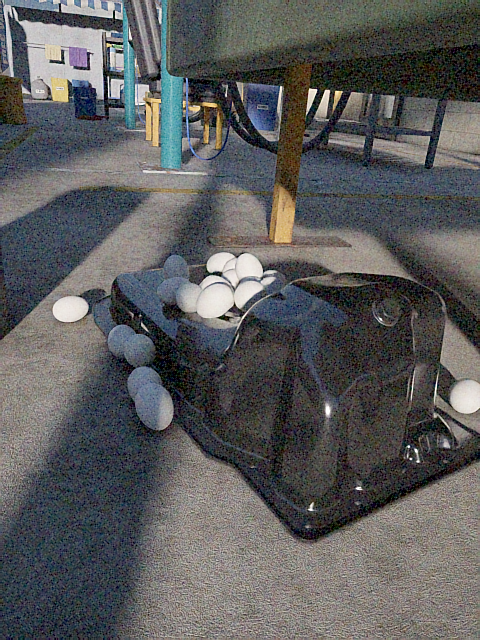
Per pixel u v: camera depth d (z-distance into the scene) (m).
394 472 0.527
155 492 0.488
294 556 0.431
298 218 1.728
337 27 0.411
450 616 0.391
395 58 1.411
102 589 0.390
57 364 0.700
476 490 0.525
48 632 0.357
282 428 0.497
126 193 1.924
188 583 0.400
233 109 8.899
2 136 3.569
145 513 0.463
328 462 0.465
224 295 0.660
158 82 3.565
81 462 0.520
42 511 0.457
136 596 0.387
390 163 3.840
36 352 0.727
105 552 0.421
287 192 1.329
